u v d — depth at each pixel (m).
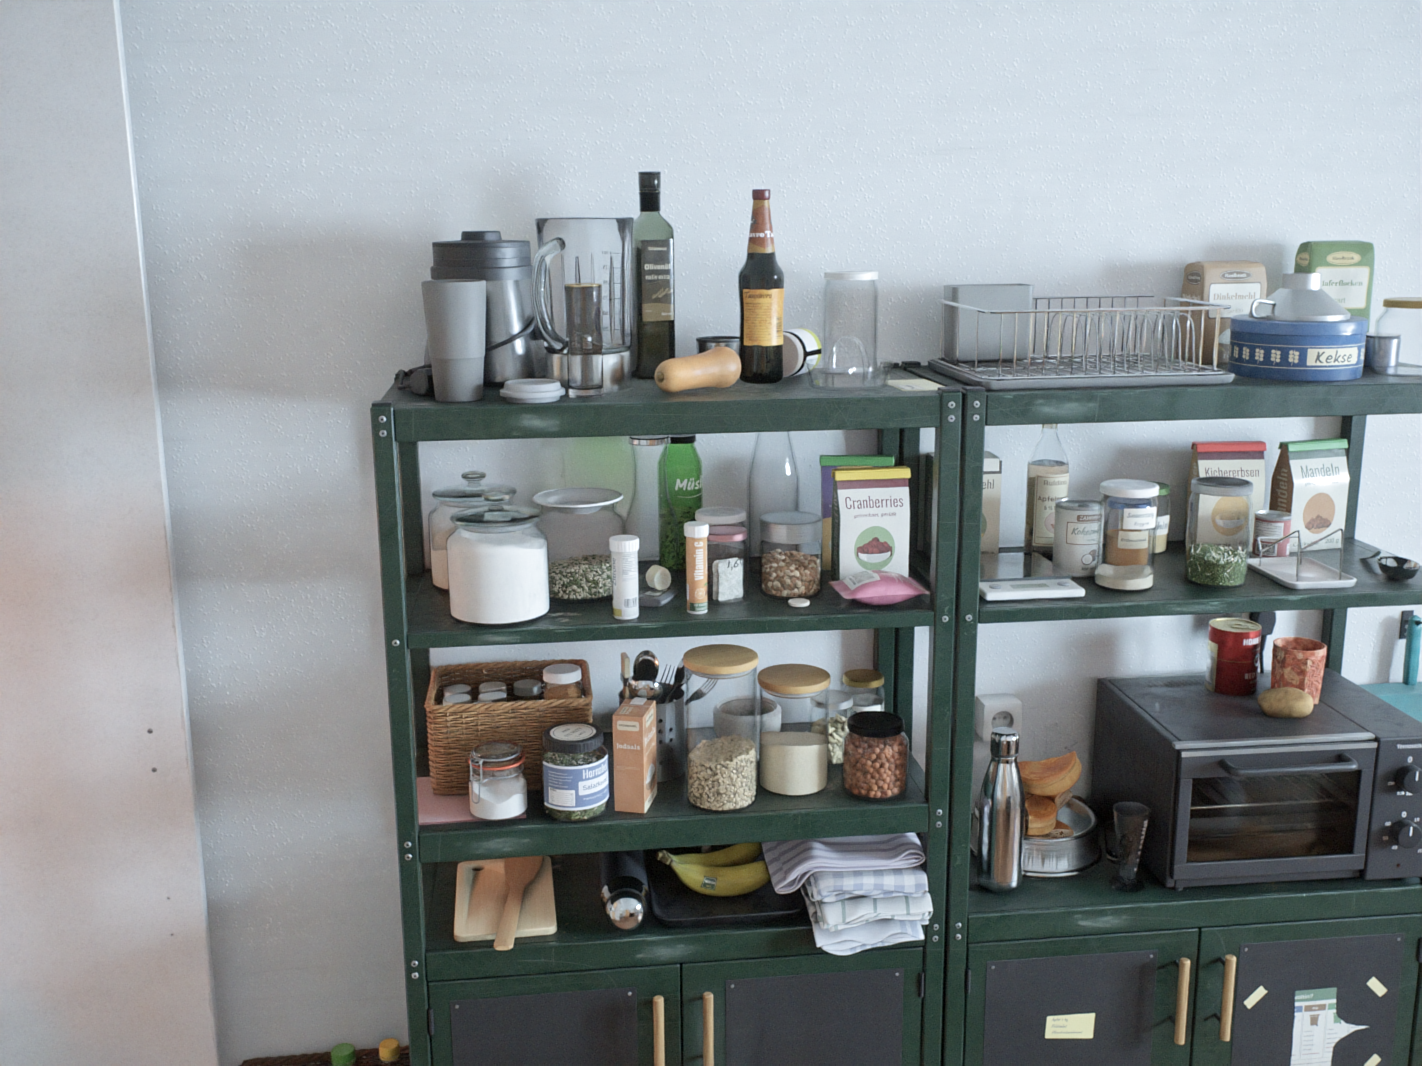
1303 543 2.318
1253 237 2.314
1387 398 2.008
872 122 2.198
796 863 2.098
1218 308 1.987
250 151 2.098
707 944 2.071
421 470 2.234
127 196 2.024
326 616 2.268
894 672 2.384
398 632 1.909
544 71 2.122
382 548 1.881
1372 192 2.321
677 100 2.155
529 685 2.240
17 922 2.244
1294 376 2.039
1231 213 2.300
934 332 2.284
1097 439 2.359
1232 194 2.293
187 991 2.305
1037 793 2.257
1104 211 2.274
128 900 2.259
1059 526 2.173
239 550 2.227
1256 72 2.254
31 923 2.248
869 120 2.197
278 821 2.335
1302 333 2.022
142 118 2.070
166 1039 2.319
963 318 2.155
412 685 2.271
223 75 2.070
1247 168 2.287
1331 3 2.244
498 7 2.095
